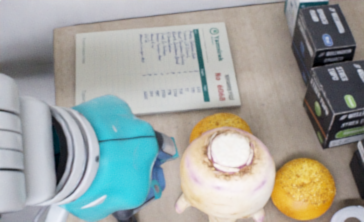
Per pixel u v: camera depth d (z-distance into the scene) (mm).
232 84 805
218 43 849
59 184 346
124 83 808
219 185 564
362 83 718
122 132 384
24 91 1015
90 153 356
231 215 594
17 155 297
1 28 894
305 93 772
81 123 361
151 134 396
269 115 781
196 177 573
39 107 338
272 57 839
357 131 735
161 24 879
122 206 394
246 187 565
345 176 727
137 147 384
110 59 834
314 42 754
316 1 805
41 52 947
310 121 774
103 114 384
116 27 877
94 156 358
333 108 698
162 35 859
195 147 587
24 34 911
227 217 599
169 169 736
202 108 784
